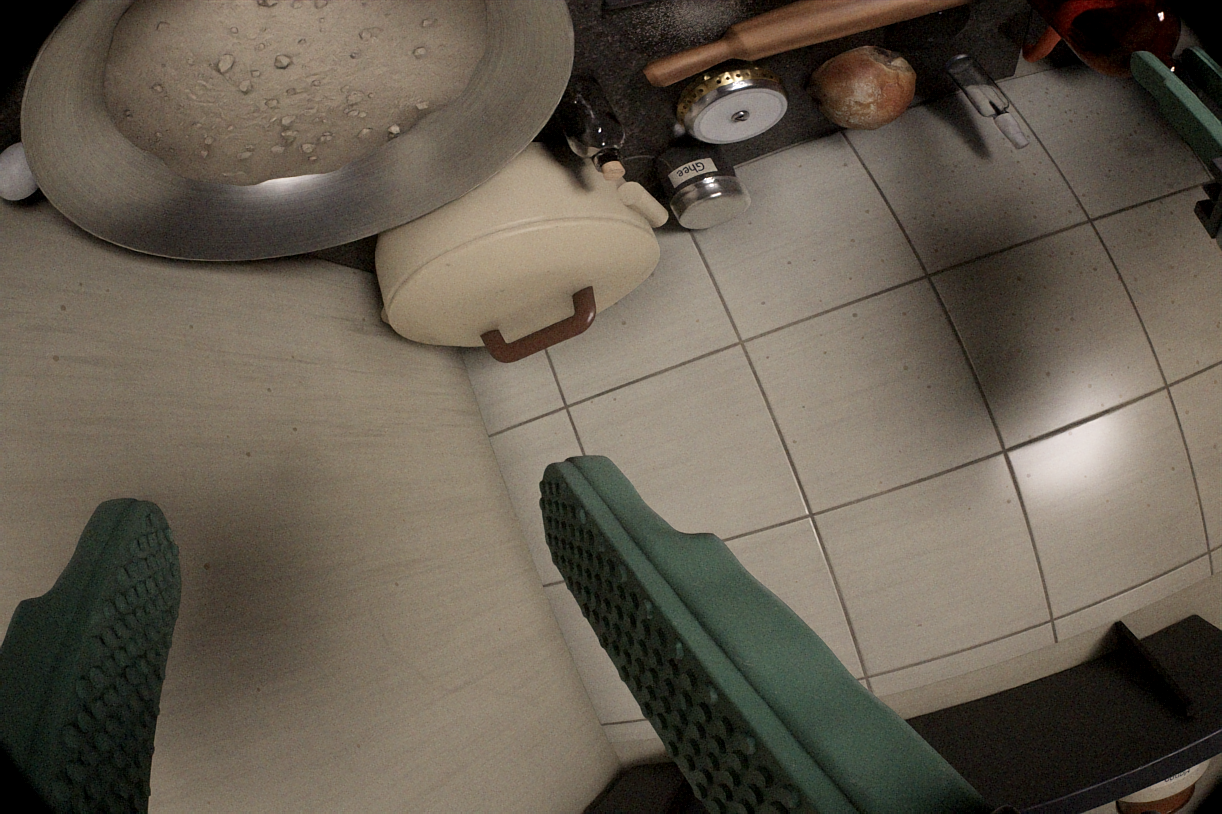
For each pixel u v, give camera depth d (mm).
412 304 486
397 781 392
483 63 345
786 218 603
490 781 475
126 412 325
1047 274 504
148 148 291
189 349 391
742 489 617
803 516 594
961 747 438
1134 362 468
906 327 559
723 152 555
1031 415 512
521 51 321
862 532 572
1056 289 500
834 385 585
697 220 574
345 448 512
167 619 82
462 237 439
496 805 464
